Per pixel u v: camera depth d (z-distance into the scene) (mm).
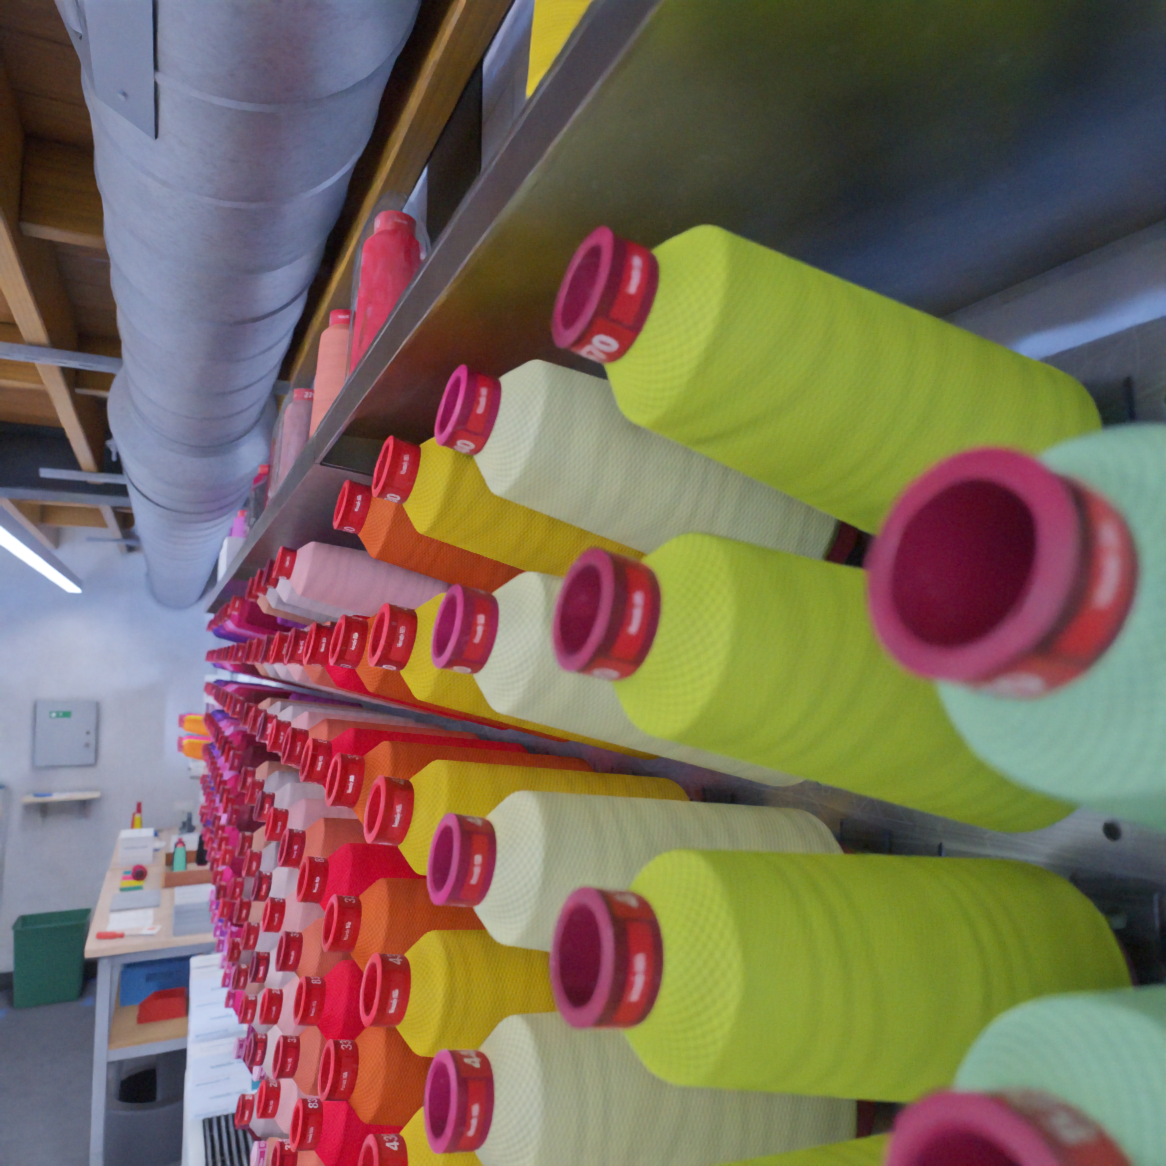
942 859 233
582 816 279
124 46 533
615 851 274
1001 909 212
